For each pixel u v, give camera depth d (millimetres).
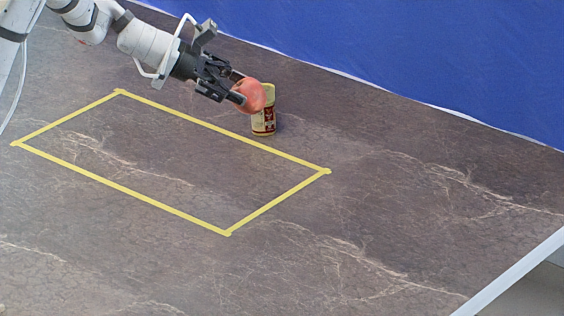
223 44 4179
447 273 3333
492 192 3598
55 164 3669
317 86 3997
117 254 3372
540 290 4611
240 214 3507
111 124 3825
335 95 3960
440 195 3585
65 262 3345
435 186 3616
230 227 3463
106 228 3453
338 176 3645
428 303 3245
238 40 4199
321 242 3421
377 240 3431
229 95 3313
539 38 3651
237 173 3649
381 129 3825
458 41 3798
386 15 3877
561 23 3592
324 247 3406
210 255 3374
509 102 3785
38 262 3343
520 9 3648
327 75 4046
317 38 4051
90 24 3181
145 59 3275
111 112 3873
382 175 3651
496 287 3332
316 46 4065
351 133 3807
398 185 3617
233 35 4213
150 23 4274
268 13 4113
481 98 3829
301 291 3272
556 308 4539
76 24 3176
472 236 3450
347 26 3980
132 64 4079
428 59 3868
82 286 3275
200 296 3252
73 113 3865
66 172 3641
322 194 3580
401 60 3912
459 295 3269
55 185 3594
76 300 3234
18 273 3309
